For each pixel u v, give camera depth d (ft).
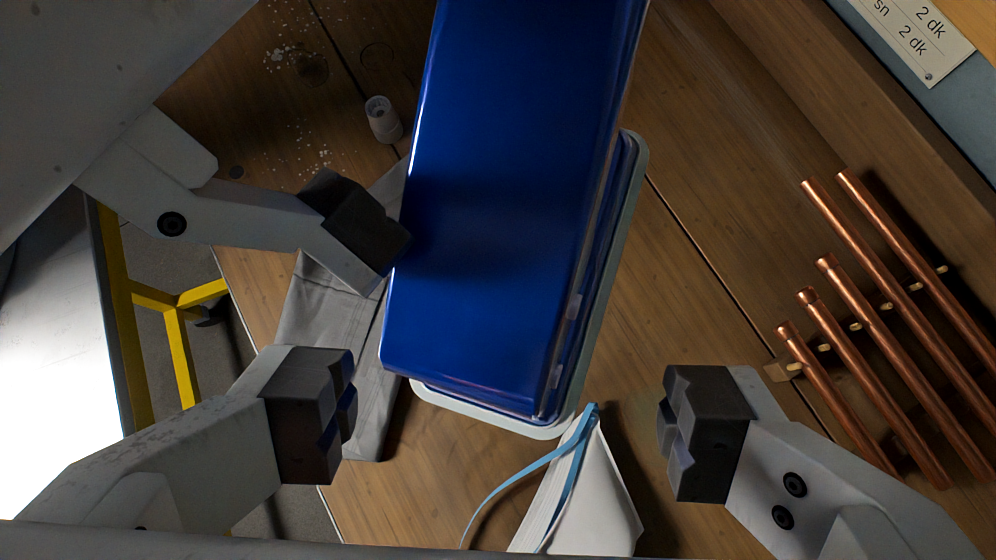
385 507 1.492
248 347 4.602
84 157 0.195
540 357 0.349
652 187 1.762
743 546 1.448
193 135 1.828
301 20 1.952
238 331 4.642
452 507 1.489
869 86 1.521
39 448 1.432
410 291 0.360
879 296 1.533
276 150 1.805
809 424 1.533
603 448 1.478
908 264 1.527
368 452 1.494
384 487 1.507
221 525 0.256
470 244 0.340
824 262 1.516
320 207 0.298
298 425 0.269
